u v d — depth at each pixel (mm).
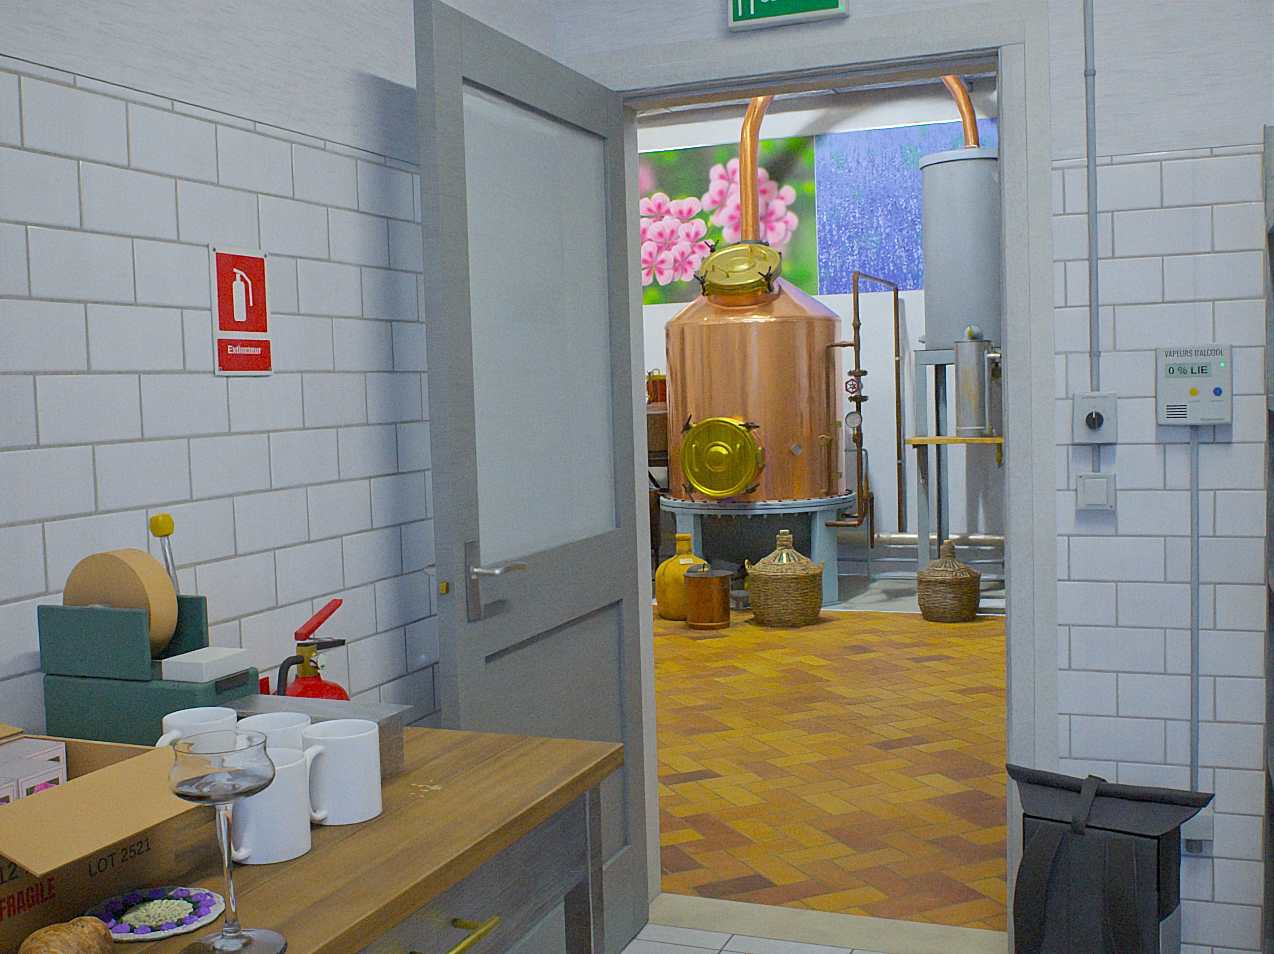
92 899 1193
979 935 3229
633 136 3426
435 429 2438
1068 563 2937
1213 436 2807
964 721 5269
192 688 1621
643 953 3197
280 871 1280
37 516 1788
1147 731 2898
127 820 1137
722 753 4932
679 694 5912
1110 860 2635
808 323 8026
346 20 2467
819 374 8092
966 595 7390
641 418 3466
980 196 7853
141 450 1973
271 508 2259
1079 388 2901
